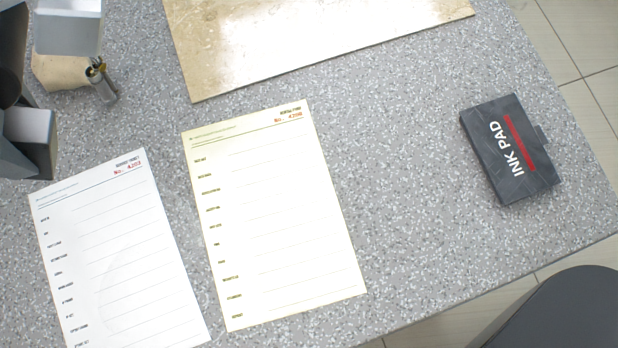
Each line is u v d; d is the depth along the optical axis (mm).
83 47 202
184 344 528
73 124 613
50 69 599
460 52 652
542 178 580
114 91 623
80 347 524
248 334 534
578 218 579
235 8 667
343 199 585
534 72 644
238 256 561
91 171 592
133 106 621
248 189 587
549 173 582
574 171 599
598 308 1052
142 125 613
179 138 608
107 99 610
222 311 541
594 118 1690
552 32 1805
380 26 660
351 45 649
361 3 672
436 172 597
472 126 601
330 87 632
